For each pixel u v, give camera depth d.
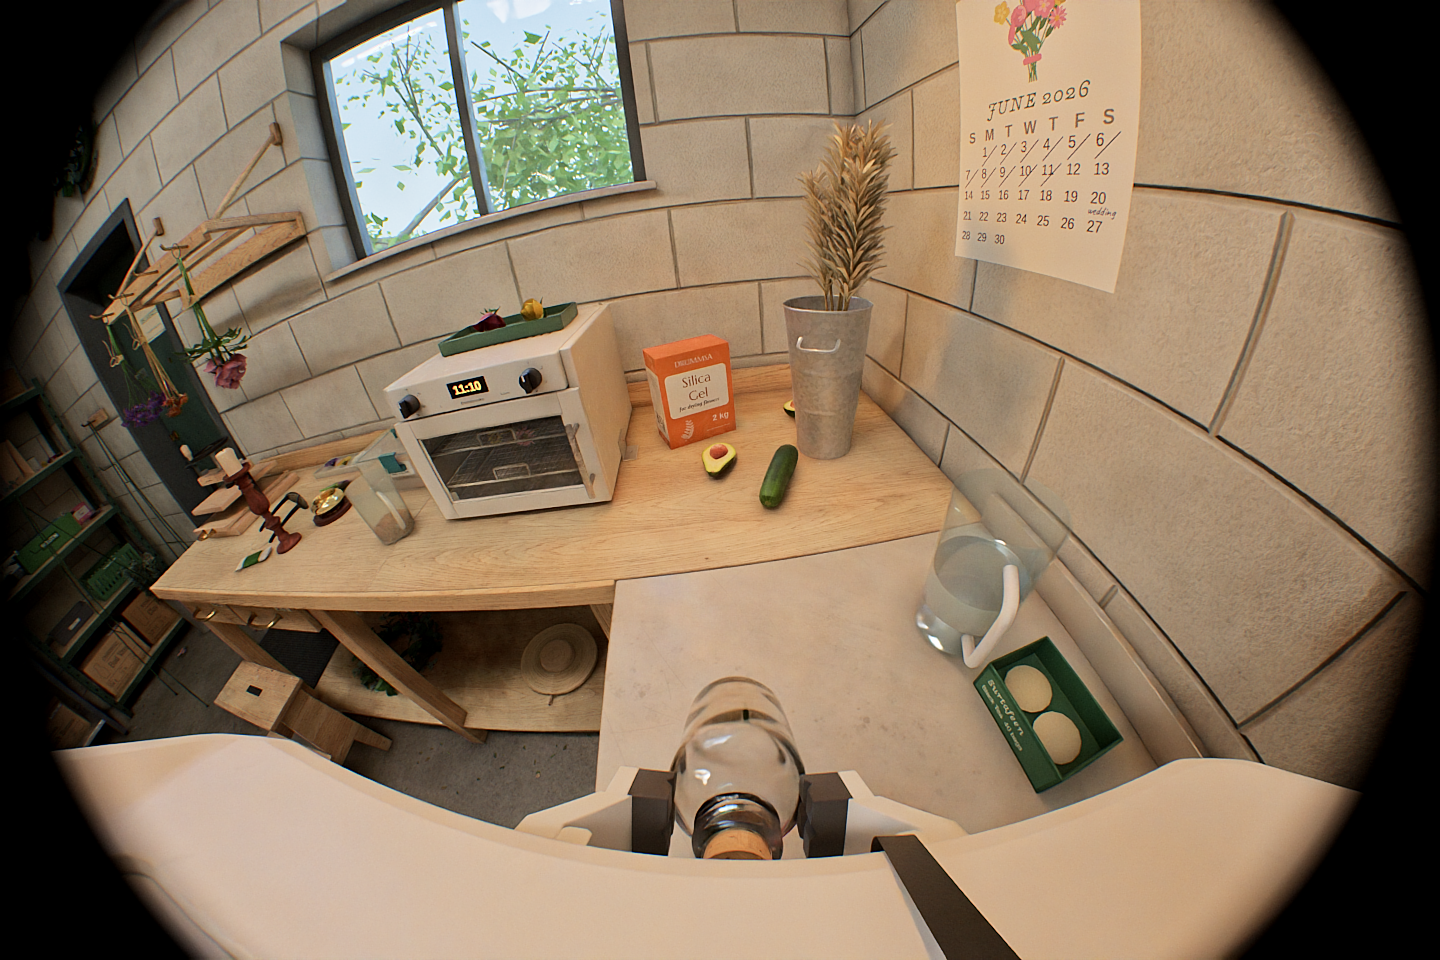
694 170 0.757
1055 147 0.285
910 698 0.361
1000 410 0.507
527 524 0.678
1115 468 0.318
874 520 0.604
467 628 1.323
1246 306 0.152
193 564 0.604
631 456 0.838
